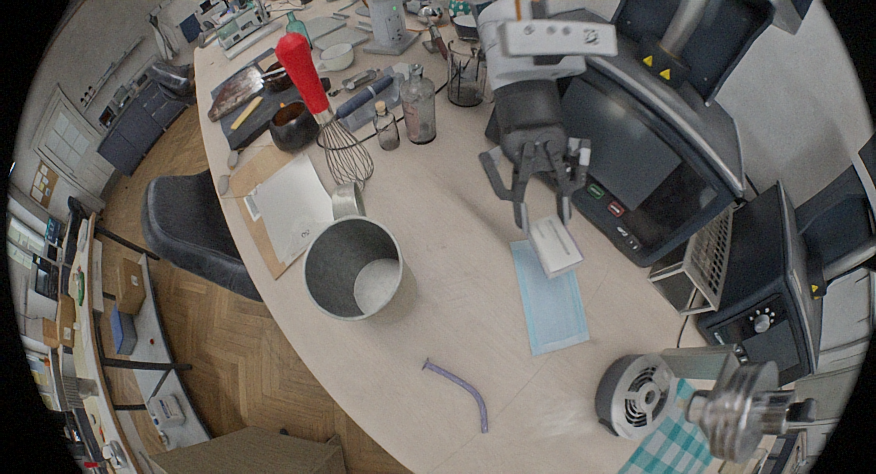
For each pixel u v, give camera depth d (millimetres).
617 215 330
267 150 455
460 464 250
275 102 495
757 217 241
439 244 379
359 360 311
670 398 217
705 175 201
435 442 265
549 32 129
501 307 342
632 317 328
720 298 267
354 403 285
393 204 405
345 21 729
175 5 1059
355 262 330
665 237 284
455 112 488
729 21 112
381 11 478
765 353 159
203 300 1195
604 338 318
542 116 226
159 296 1160
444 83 529
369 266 364
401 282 231
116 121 1084
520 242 378
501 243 379
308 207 396
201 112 561
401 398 291
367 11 745
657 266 341
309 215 390
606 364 301
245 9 654
